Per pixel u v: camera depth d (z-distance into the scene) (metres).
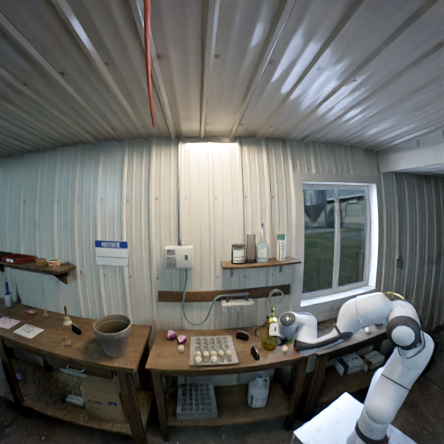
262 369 0.928
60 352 0.847
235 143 1.459
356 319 0.486
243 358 0.966
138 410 0.841
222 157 1.452
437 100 0.575
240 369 0.928
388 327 0.378
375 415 0.306
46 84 0.657
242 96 0.910
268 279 1.373
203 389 1.157
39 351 0.824
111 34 0.485
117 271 1.377
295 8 0.386
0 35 0.350
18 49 0.430
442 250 1.415
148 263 1.389
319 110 0.938
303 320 0.665
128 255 1.368
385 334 0.954
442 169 1.047
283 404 0.988
